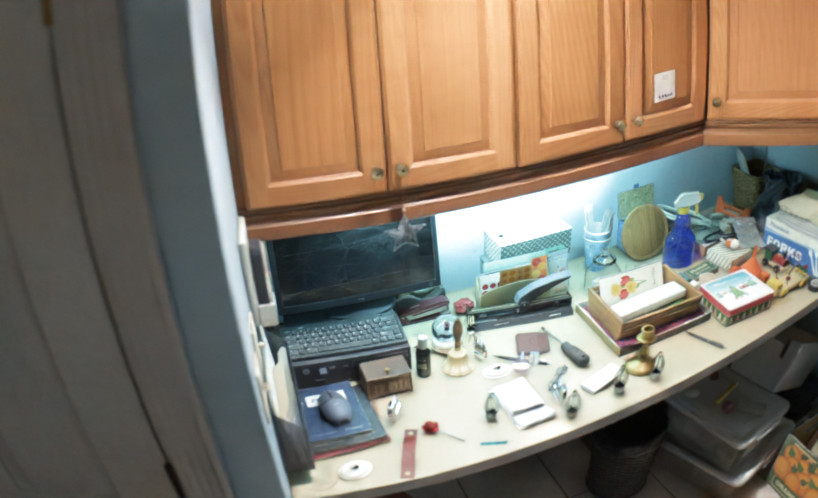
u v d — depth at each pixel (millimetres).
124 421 666
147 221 648
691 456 1291
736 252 1479
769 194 1656
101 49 630
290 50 1169
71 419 656
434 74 1240
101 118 635
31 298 631
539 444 958
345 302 1407
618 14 1338
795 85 1290
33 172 629
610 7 1331
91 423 654
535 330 1386
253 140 1161
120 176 641
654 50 1373
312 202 1200
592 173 1363
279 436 1024
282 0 1160
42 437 637
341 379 1234
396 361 1228
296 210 1202
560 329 1370
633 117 1367
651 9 1363
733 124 1402
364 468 926
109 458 661
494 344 1351
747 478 1093
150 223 650
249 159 1161
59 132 635
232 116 1170
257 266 1008
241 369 703
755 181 1723
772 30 1318
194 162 676
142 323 655
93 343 653
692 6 1404
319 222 1212
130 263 649
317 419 1073
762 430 1135
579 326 1367
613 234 1774
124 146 639
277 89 1168
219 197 748
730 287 1289
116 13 629
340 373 1232
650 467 1340
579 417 1011
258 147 1164
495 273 1514
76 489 657
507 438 987
